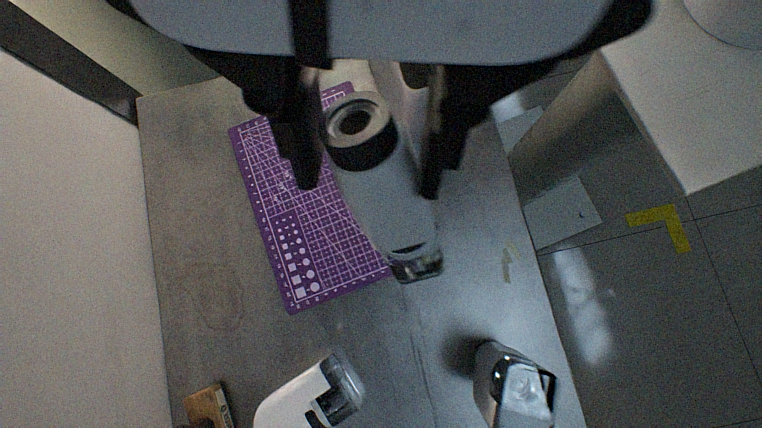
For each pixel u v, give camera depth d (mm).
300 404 322
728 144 368
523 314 354
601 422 1134
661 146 373
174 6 76
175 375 368
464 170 382
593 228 1234
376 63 356
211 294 379
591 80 566
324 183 387
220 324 374
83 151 338
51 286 277
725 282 1176
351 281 368
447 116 120
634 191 1244
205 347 371
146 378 350
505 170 379
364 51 80
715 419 1114
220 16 77
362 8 72
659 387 1139
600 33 95
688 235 1208
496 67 103
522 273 361
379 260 369
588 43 97
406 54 80
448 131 116
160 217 398
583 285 1205
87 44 627
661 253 1204
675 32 392
